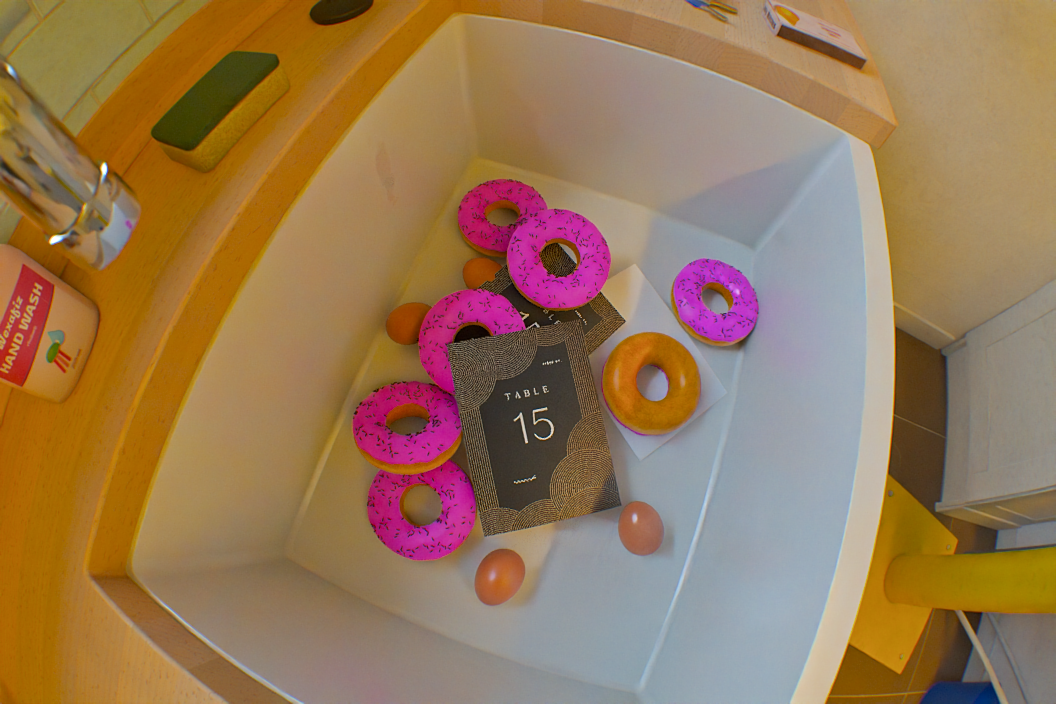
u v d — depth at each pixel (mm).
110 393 184
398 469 358
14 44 97
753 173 411
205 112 218
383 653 273
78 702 110
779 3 302
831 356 279
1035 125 385
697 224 519
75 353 177
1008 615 655
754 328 451
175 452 220
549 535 401
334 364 399
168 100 256
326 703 176
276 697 160
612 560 391
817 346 304
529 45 373
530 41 368
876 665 795
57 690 108
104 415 179
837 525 206
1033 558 404
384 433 369
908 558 845
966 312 946
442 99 413
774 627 217
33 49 115
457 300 411
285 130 248
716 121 374
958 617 802
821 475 243
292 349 325
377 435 365
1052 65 254
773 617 223
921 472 1004
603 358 453
